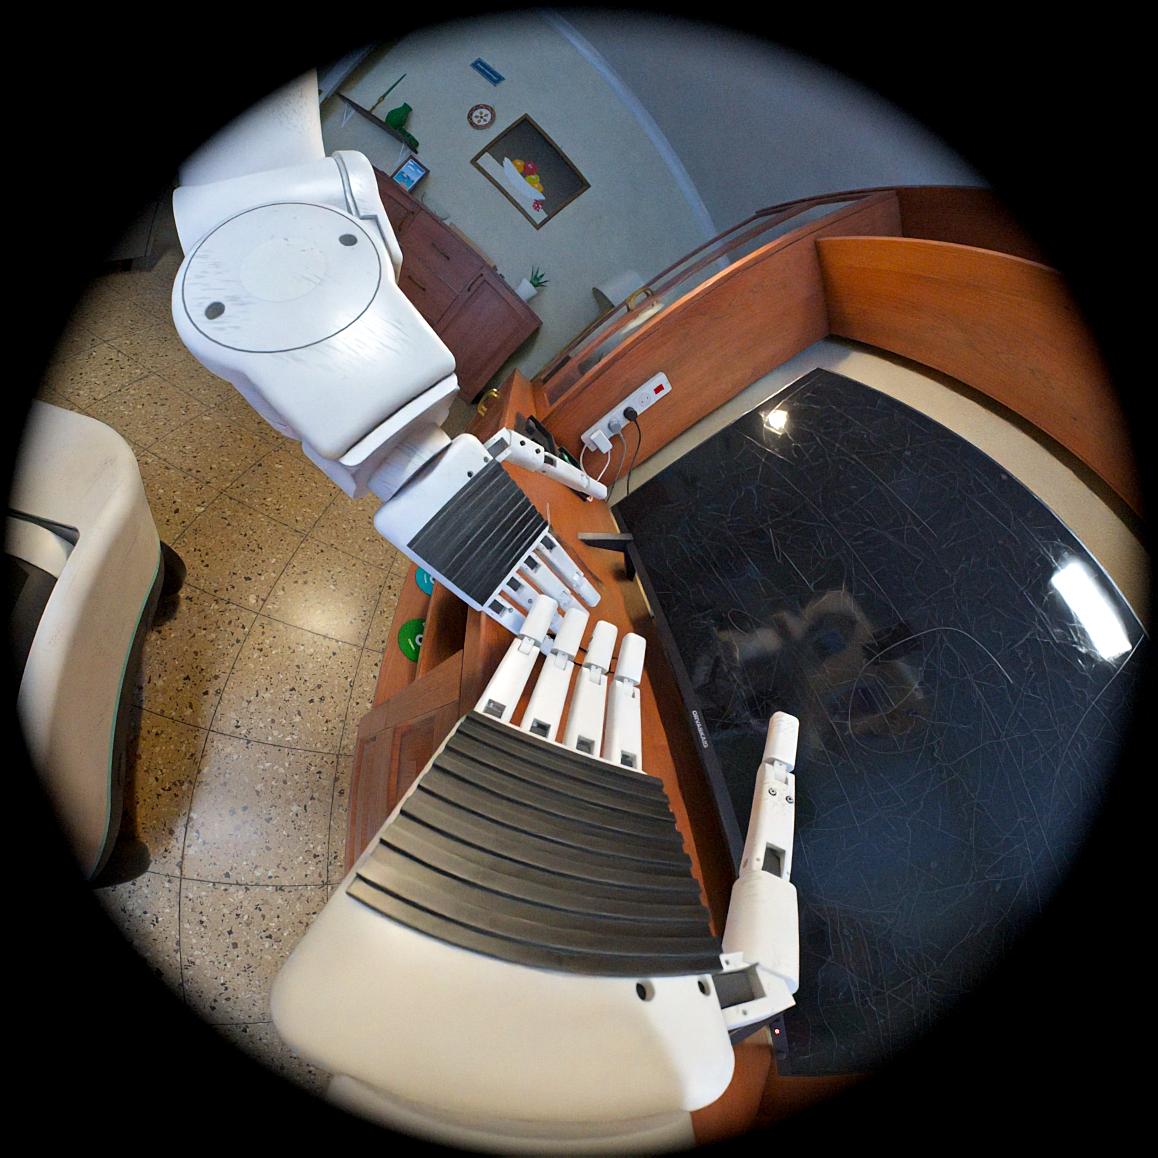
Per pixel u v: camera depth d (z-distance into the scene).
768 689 0.257
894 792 0.129
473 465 0.134
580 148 0.641
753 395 0.688
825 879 0.129
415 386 0.076
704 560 0.382
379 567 0.663
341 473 0.090
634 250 1.252
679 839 0.052
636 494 0.546
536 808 0.051
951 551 0.156
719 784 0.245
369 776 0.274
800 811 0.179
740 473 0.393
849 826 0.142
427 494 0.121
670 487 0.488
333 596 0.520
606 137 0.576
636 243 1.210
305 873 0.210
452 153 0.555
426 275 0.996
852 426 0.276
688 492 0.453
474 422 1.053
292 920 0.143
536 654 0.125
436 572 0.134
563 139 0.582
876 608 0.205
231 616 0.314
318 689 0.406
